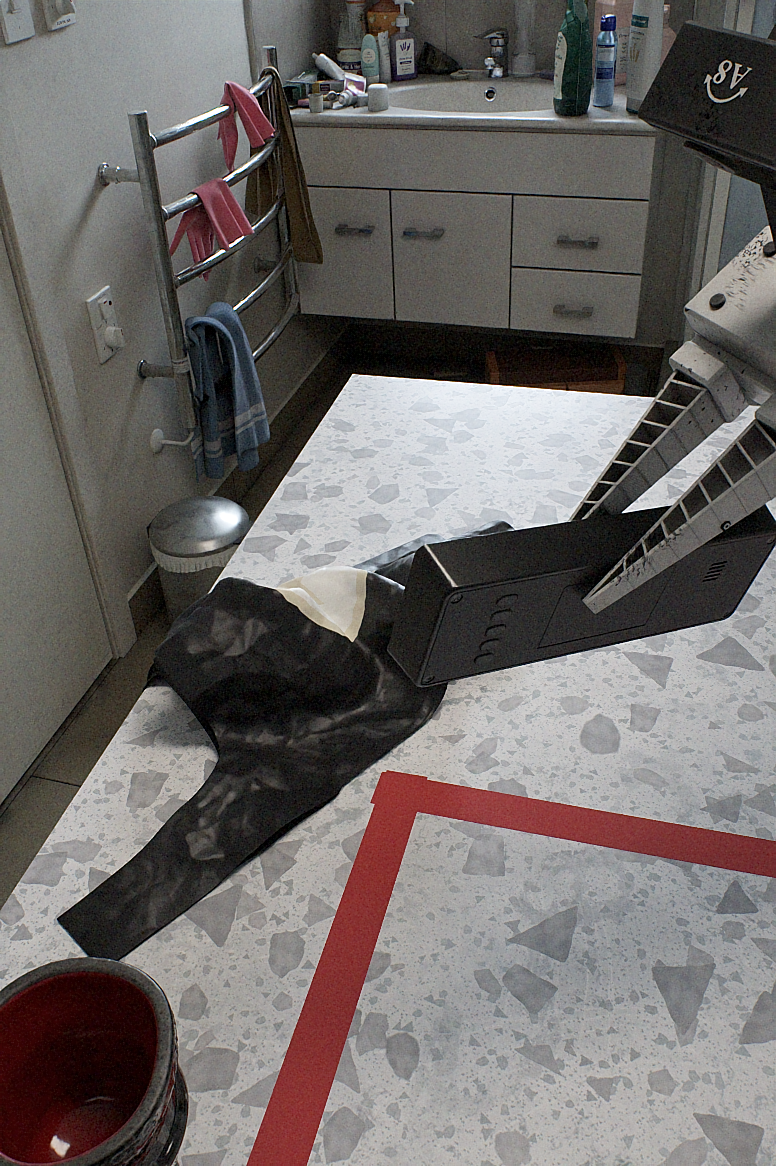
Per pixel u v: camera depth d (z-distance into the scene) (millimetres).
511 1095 464
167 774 633
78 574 1880
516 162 2244
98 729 1895
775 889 546
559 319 2426
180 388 1969
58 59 1602
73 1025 412
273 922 544
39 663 1799
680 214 2665
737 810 590
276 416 2653
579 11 2122
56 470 1767
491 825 590
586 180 2223
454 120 2216
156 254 1814
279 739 647
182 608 1976
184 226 1883
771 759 620
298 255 2345
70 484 1810
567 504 856
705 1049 477
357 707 666
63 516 1808
